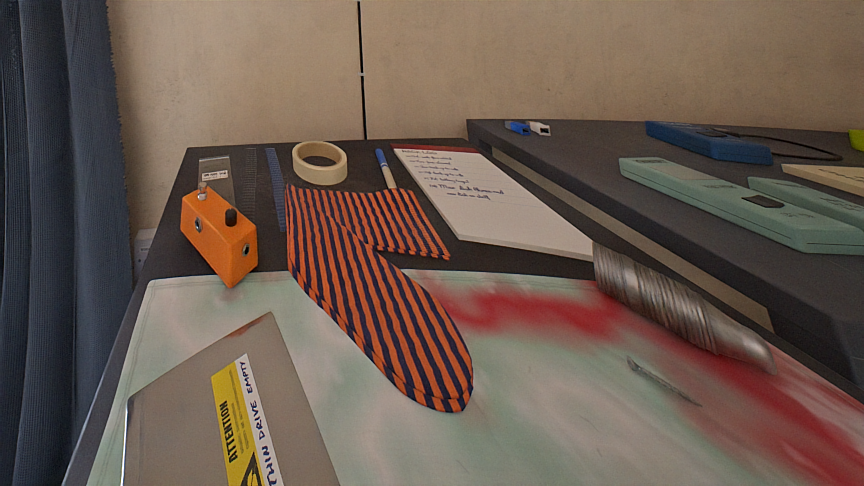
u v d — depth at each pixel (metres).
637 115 0.695
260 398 0.239
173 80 0.683
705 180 0.440
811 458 0.249
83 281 0.593
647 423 0.246
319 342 0.271
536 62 0.692
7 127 0.539
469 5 0.691
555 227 0.389
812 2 0.697
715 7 0.696
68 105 0.592
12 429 0.568
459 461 0.219
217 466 0.214
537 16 0.692
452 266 0.339
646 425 0.245
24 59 0.522
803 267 0.363
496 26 0.691
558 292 0.320
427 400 0.240
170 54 0.683
